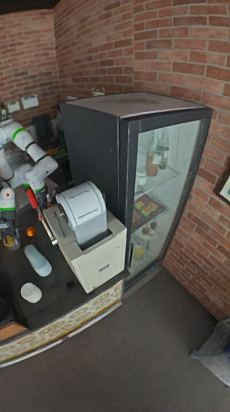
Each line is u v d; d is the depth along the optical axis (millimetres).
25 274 902
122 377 980
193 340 1176
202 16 418
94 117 580
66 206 517
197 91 725
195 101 770
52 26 1419
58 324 973
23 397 712
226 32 397
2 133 973
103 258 676
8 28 1130
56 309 755
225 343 764
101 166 705
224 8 302
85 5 875
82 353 1169
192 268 1386
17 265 946
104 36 991
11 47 1344
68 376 978
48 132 2076
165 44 693
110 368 1055
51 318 717
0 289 780
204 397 662
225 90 596
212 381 781
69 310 754
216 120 725
